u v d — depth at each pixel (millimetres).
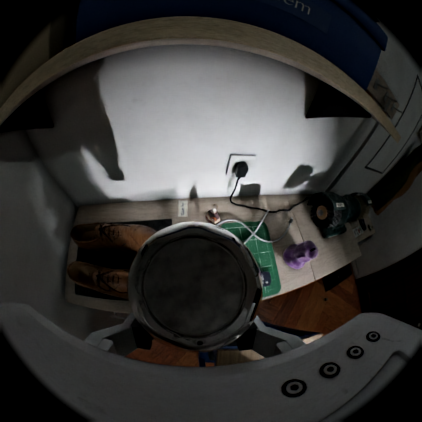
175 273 61
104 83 188
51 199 325
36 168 236
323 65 75
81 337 286
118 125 285
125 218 500
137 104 257
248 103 300
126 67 178
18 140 127
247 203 606
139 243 419
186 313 53
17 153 136
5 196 108
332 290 1234
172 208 549
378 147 419
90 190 439
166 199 570
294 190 650
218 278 62
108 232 380
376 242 1071
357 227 679
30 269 178
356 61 59
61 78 120
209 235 69
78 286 329
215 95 277
